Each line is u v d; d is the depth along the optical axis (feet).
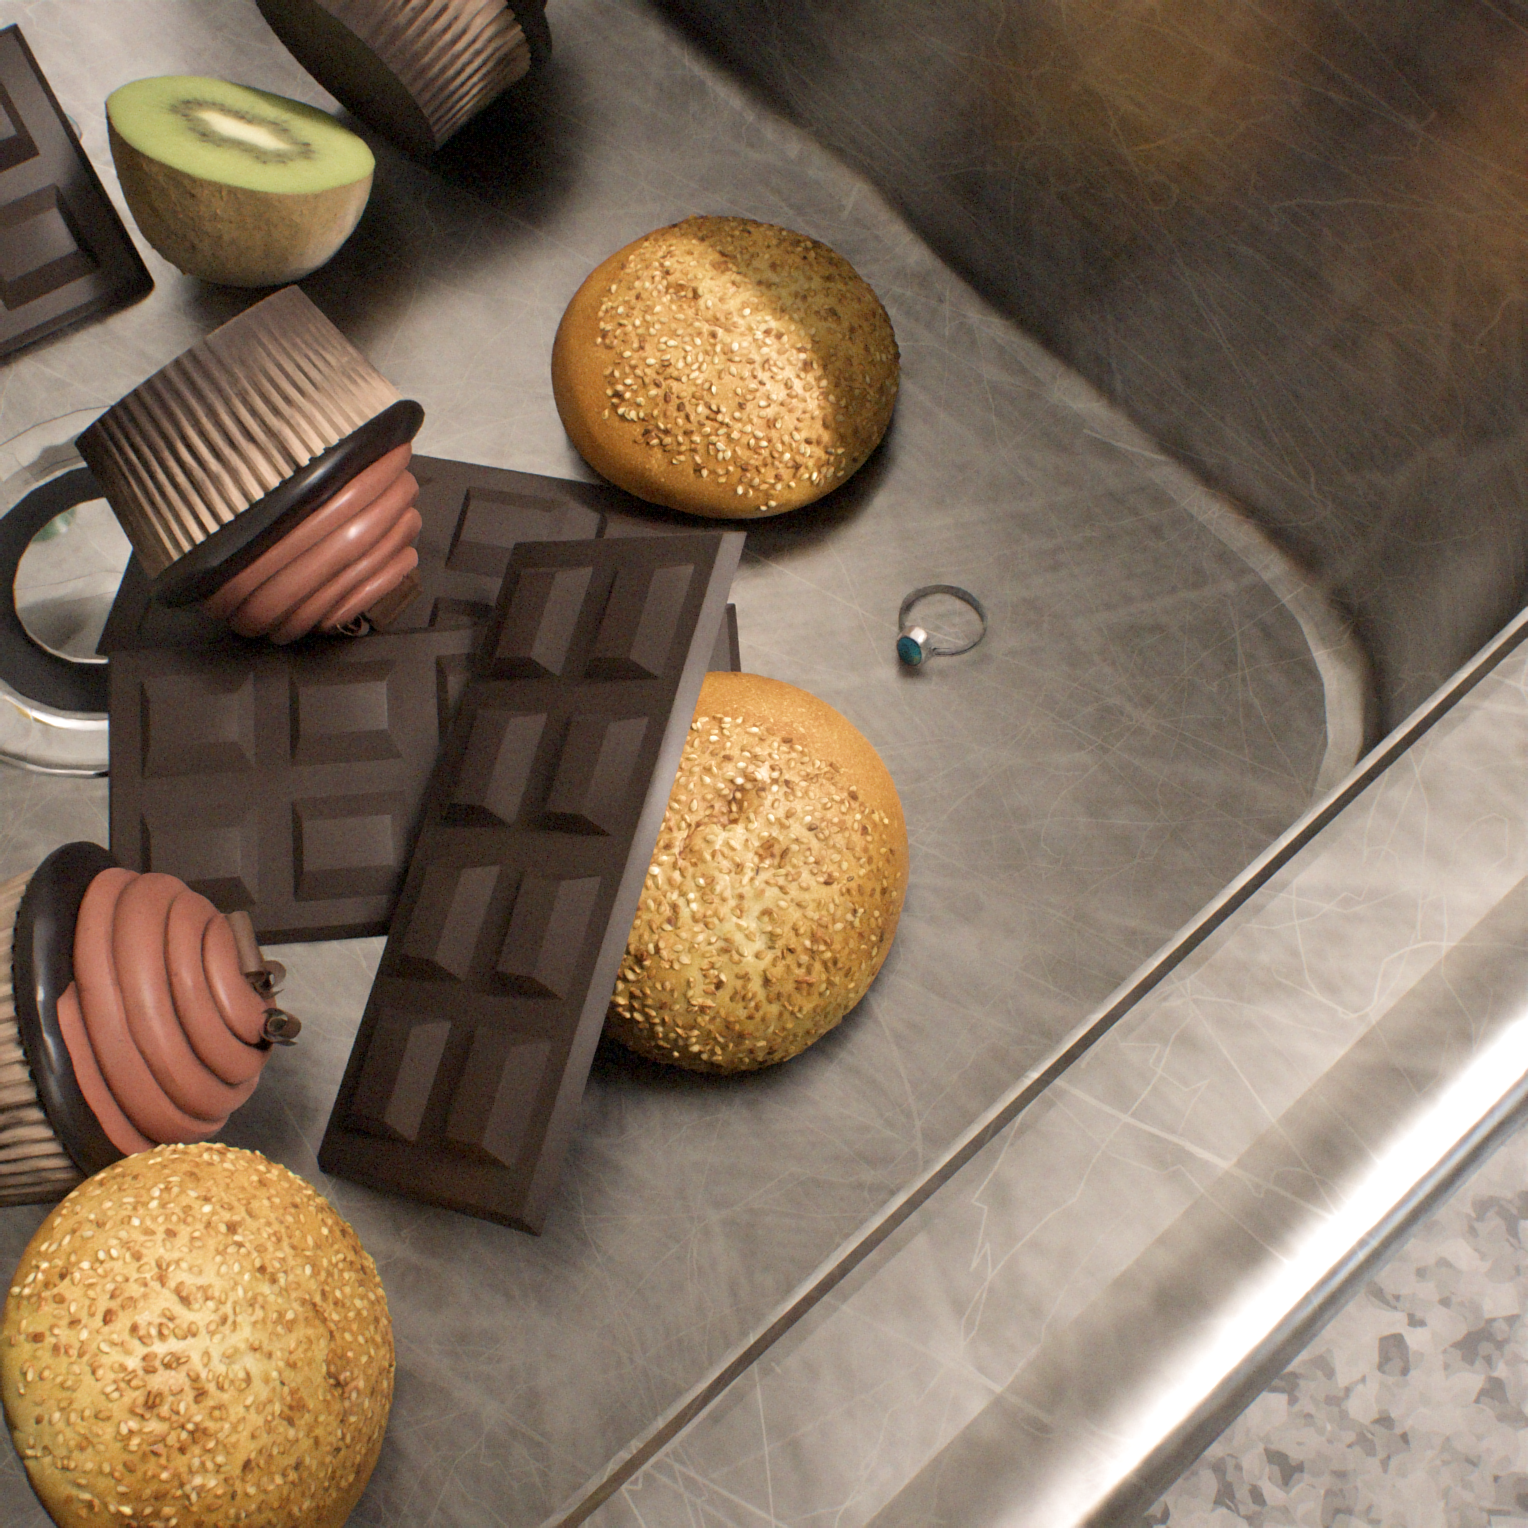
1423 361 1.213
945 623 1.427
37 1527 1.201
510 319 1.536
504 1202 1.152
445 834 1.304
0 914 1.159
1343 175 1.172
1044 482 1.471
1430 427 1.239
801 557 1.450
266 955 1.339
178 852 1.332
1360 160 1.155
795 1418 0.676
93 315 1.544
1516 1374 0.686
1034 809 1.371
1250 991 0.732
